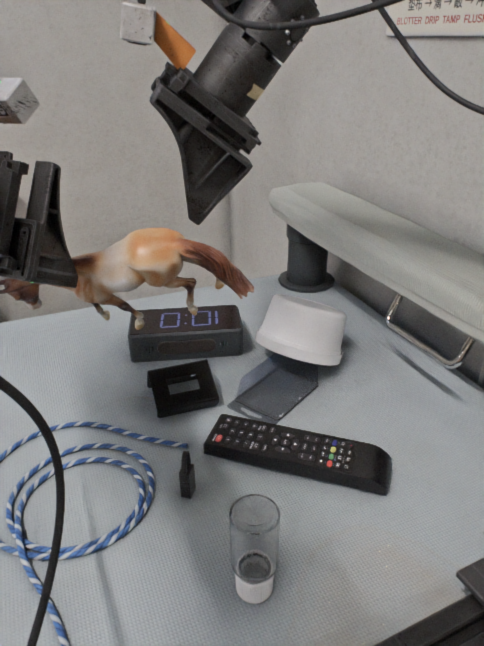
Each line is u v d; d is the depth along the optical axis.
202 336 0.736
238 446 0.560
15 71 1.208
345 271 1.031
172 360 0.748
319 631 0.408
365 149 0.898
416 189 0.800
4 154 0.432
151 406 0.656
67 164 1.337
